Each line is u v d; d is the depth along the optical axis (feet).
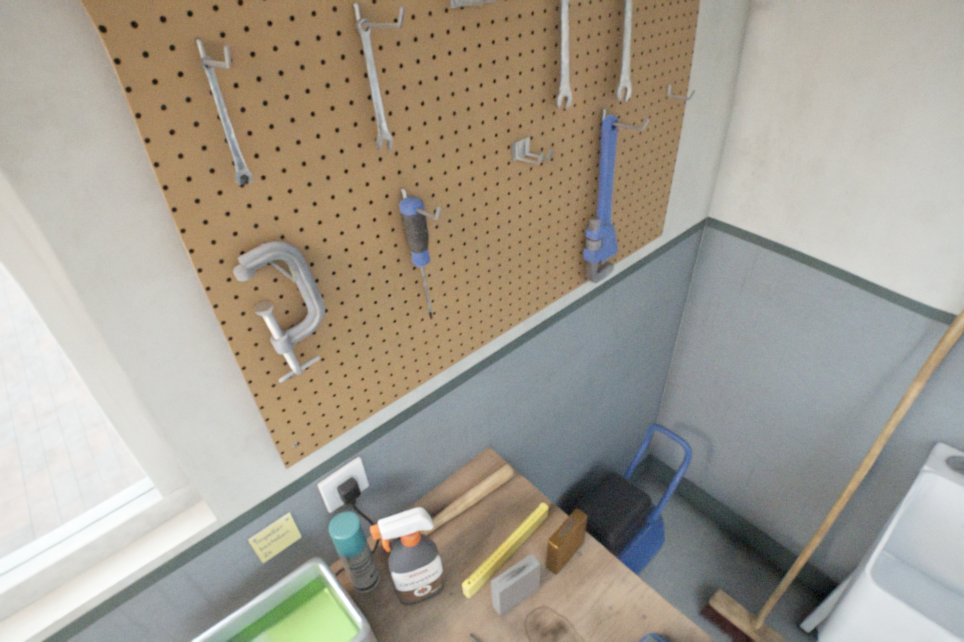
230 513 2.743
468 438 3.940
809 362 4.782
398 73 2.152
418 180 2.461
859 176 3.761
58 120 1.541
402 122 2.268
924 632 3.230
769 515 5.988
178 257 1.991
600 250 3.523
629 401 5.767
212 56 1.679
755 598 5.962
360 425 3.091
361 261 2.457
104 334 1.928
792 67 3.767
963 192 3.363
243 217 2.007
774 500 5.833
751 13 3.799
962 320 3.549
